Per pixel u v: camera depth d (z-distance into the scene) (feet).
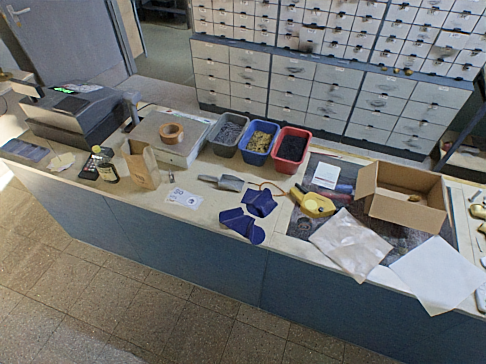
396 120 8.123
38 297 6.022
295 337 5.636
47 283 6.219
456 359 4.251
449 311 3.343
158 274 6.407
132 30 11.751
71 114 4.196
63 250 6.736
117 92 4.912
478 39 6.473
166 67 12.413
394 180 4.189
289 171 4.292
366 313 4.153
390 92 7.615
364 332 4.710
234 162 4.545
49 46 8.589
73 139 4.492
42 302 5.959
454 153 8.163
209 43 8.366
